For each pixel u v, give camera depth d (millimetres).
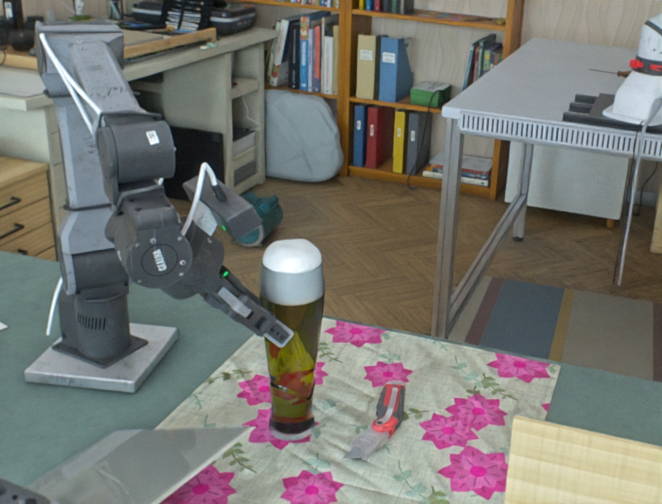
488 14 4005
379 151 4143
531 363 1177
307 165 3964
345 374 1115
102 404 1015
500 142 3899
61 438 949
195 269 811
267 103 3922
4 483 420
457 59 4119
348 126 4078
